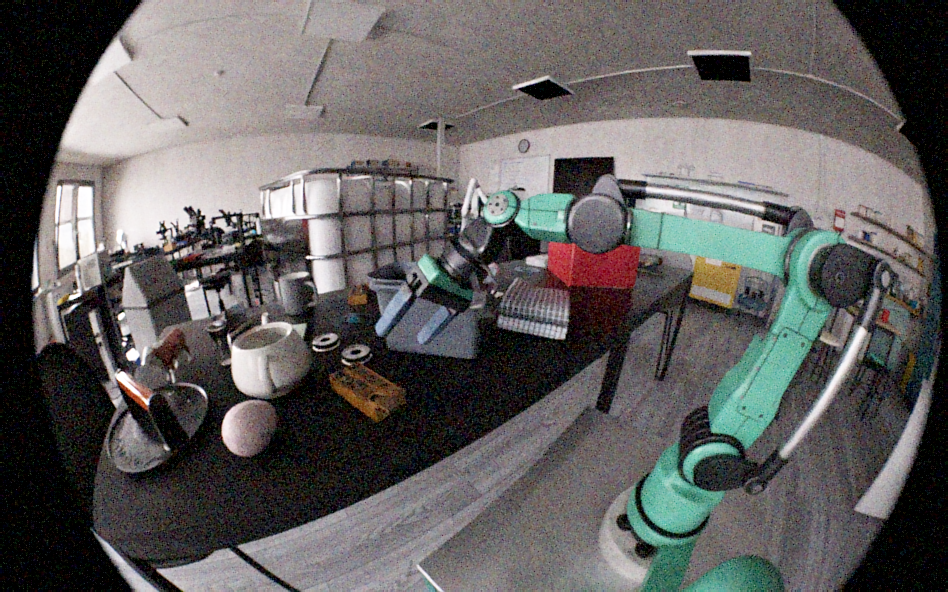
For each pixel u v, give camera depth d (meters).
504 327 0.561
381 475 0.267
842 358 0.096
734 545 0.222
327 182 1.237
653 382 1.591
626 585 0.221
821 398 0.108
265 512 0.176
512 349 0.505
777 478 0.729
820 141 1.563
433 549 0.690
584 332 0.582
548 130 4.850
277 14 1.055
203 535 0.126
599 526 0.312
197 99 1.737
